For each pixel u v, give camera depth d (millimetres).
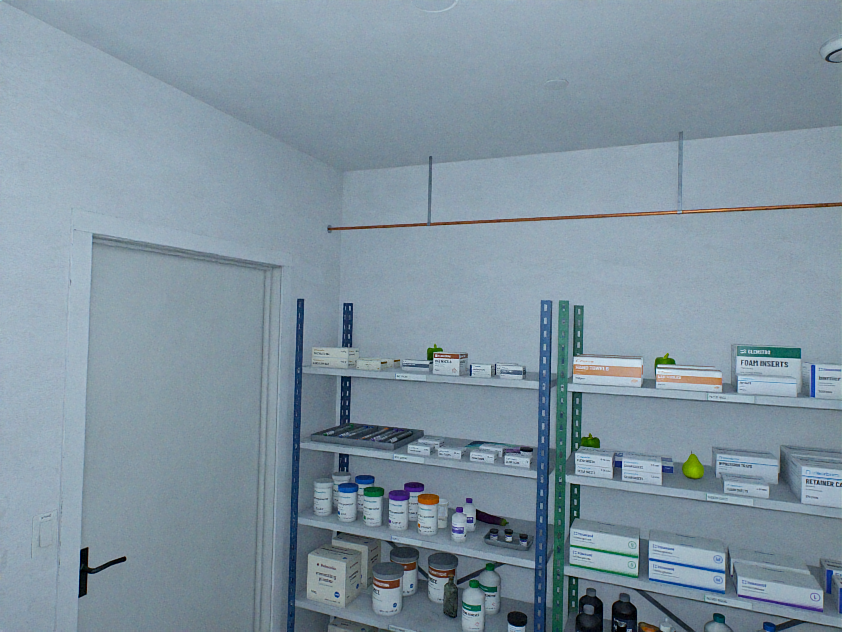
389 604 2428
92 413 1810
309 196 2773
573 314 2567
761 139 2299
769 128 2245
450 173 2820
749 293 2299
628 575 2024
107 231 1749
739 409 2300
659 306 2428
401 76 1859
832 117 2114
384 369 2495
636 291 2466
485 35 1583
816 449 2095
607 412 2497
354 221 3025
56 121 1608
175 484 2127
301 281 2722
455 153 2678
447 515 2540
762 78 1806
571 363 2564
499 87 1925
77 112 1666
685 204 2401
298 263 2697
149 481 2017
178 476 2139
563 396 2114
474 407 2735
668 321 2412
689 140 2402
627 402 2466
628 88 1906
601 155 2540
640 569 2092
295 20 1530
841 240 2184
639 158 2478
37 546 1572
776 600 1850
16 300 1516
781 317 2253
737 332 2311
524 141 2479
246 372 2484
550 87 1897
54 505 1620
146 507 2007
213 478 2309
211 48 1701
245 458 2487
